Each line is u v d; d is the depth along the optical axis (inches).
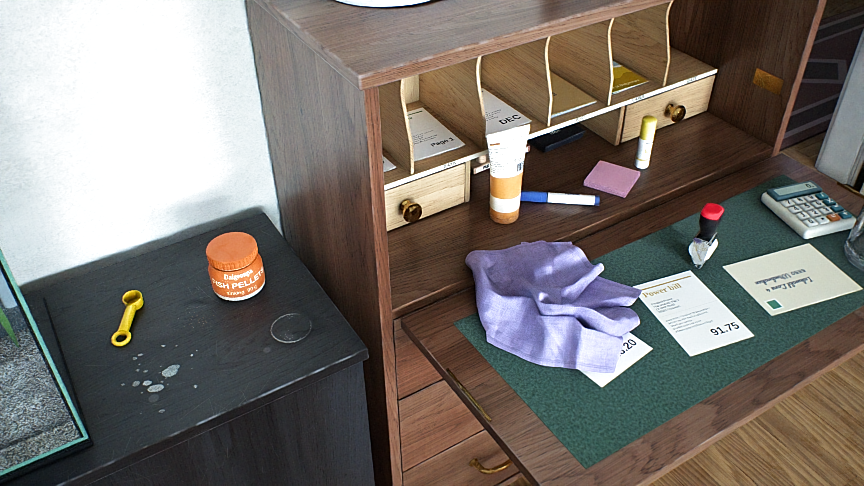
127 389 40.76
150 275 47.92
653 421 37.46
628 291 44.56
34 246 46.97
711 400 38.46
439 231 49.44
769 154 57.08
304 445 44.83
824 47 136.96
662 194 52.34
